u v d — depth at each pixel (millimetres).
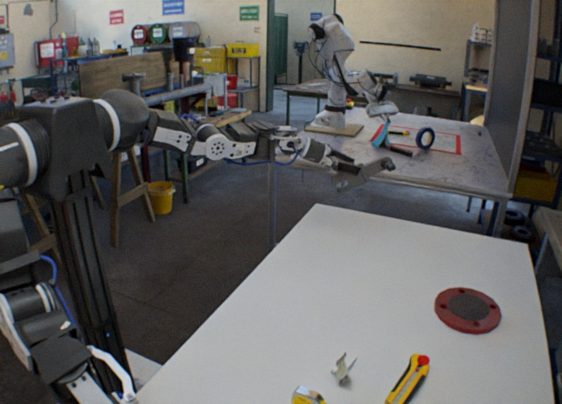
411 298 922
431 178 1781
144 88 3537
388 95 2217
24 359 420
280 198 3395
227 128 963
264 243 2702
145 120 757
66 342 420
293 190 3561
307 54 9498
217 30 6489
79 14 7465
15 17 6976
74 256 694
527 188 2291
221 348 769
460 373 692
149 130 783
